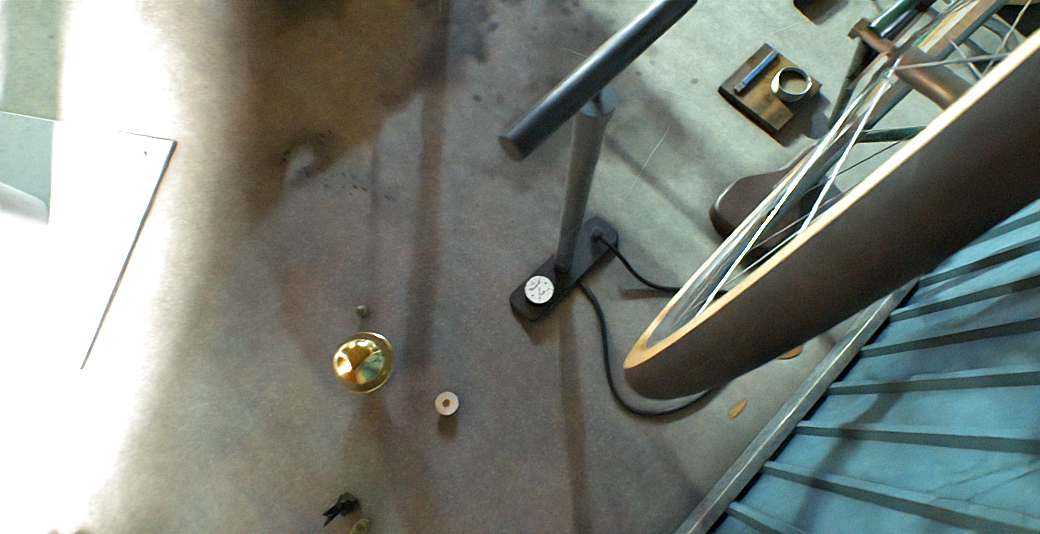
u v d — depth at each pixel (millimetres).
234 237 1018
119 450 915
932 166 142
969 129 135
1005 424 505
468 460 904
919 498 502
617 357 947
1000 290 687
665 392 287
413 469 901
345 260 1003
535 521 877
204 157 1066
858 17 1136
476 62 1118
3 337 959
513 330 963
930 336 728
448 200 1033
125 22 1157
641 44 417
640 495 885
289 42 1137
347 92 1102
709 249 1000
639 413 913
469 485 893
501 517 879
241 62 1125
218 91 1107
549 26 1140
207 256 1009
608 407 924
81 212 1023
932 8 1139
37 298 978
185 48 1136
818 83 1073
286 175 1052
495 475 897
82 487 900
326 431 920
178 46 1138
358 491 893
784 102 1062
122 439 920
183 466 907
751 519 735
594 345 954
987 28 1080
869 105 629
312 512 885
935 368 679
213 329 971
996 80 133
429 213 1027
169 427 925
